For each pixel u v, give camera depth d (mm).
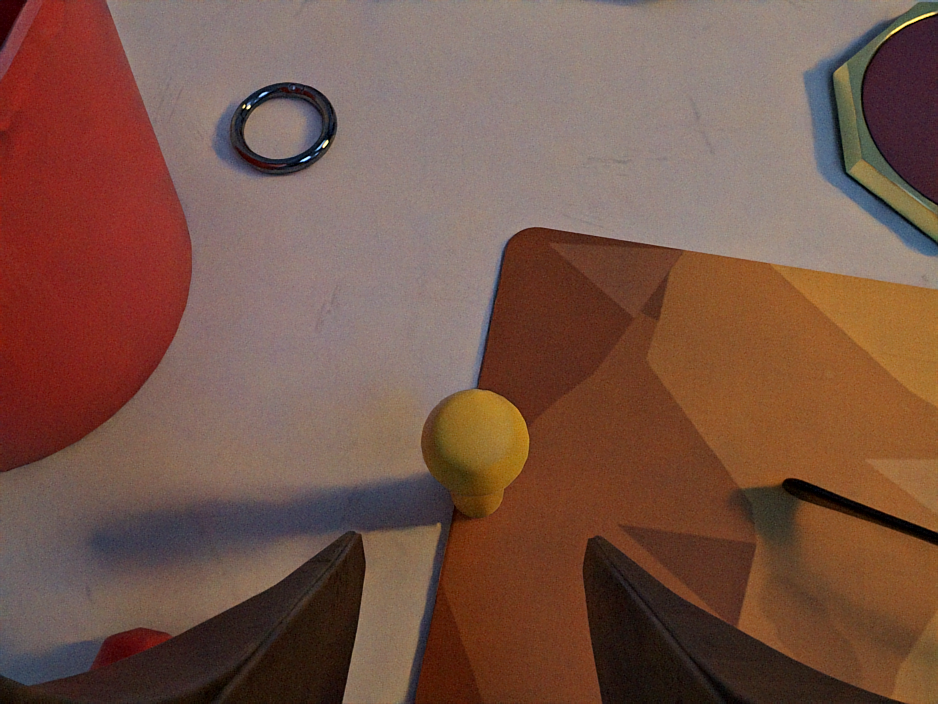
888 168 235
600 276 232
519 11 276
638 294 230
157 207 196
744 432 212
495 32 273
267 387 225
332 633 119
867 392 215
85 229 157
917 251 233
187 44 277
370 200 248
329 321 232
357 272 238
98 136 152
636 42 268
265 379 226
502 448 143
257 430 220
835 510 196
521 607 197
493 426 144
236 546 208
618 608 115
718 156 249
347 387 224
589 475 210
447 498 211
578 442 213
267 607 98
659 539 202
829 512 203
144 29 280
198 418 222
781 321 224
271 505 212
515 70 266
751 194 243
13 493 216
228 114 264
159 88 270
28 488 217
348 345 229
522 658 193
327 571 117
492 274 236
